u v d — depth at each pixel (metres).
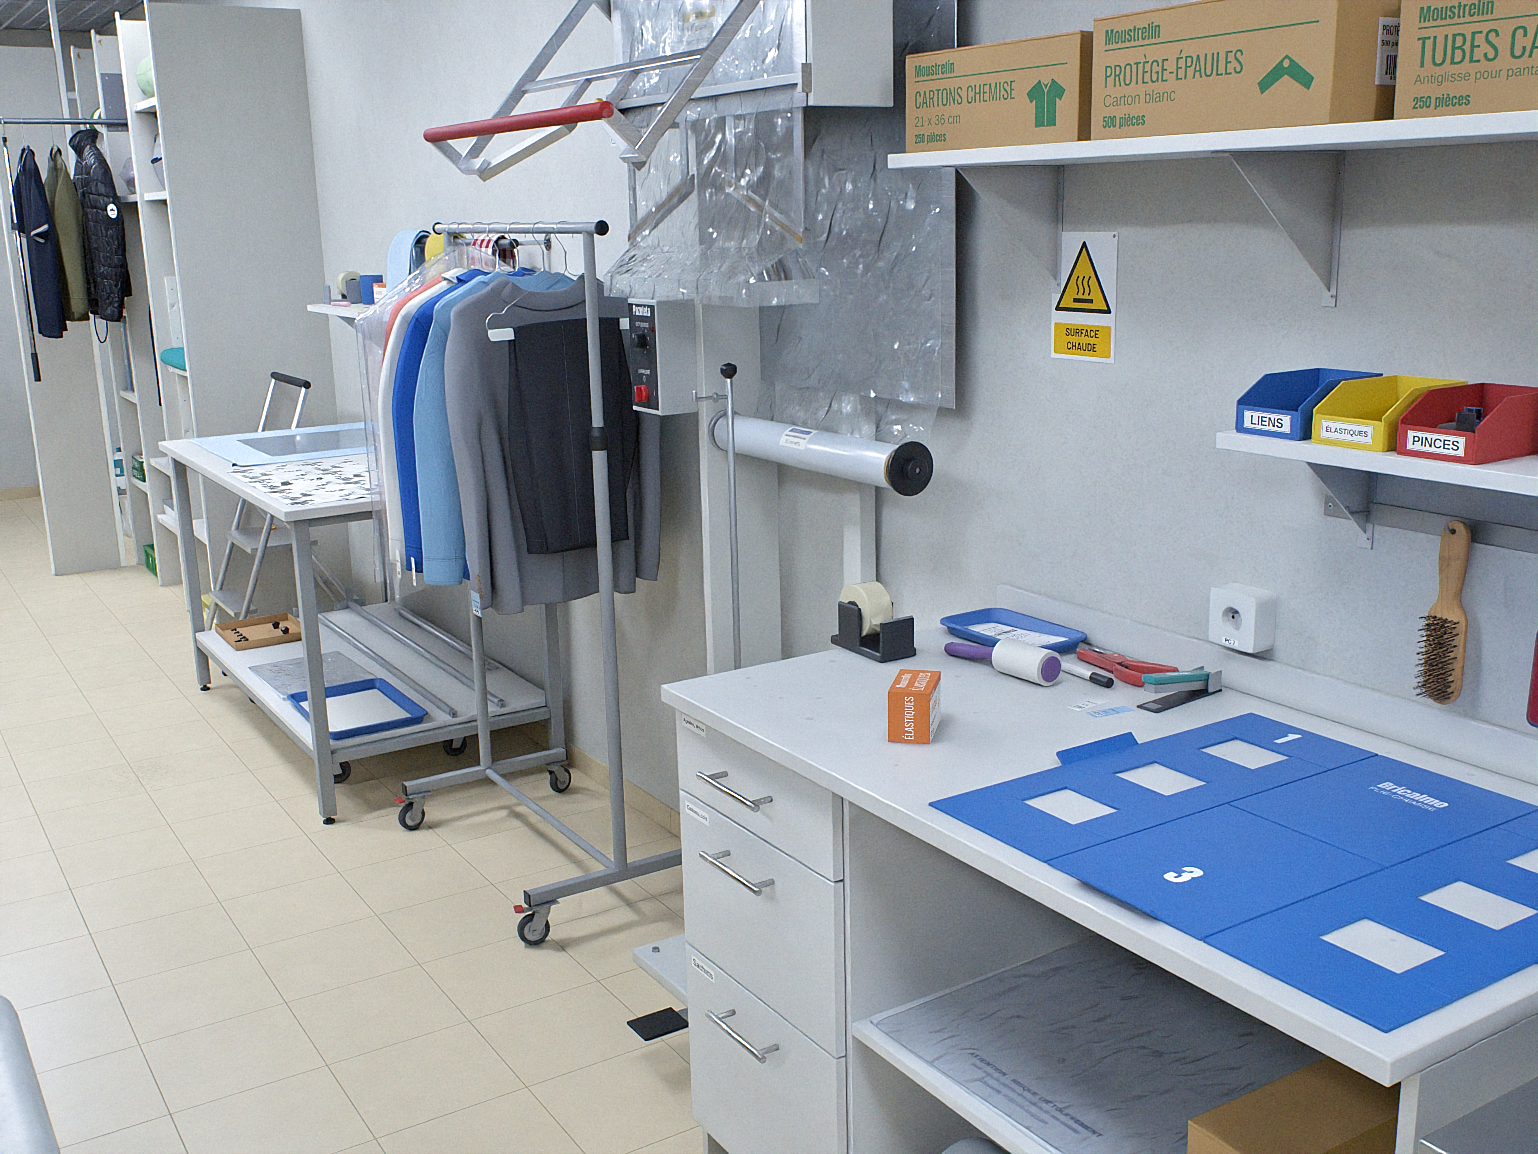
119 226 6.418
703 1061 2.591
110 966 3.484
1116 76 2.050
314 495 4.203
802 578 3.405
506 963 3.450
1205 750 2.110
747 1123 2.486
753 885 2.268
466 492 3.442
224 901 3.801
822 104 2.478
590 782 4.526
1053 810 1.918
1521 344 1.904
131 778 4.656
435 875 3.918
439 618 5.524
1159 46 1.978
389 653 5.121
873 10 2.495
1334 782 1.974
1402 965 1.513
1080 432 2.590
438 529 3.595
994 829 1.854
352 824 4.260
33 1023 3.245
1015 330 2.690
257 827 4.257
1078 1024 2.167
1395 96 1.769
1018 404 2.712
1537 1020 1.472
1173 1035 2.132
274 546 5.707
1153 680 2.260
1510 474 1.729
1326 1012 1.430
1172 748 2.110
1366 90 1.797
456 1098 2.929
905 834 2.190
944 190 2.692
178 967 3.471
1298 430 1.987
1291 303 2.187
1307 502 2.214
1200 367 2.346
